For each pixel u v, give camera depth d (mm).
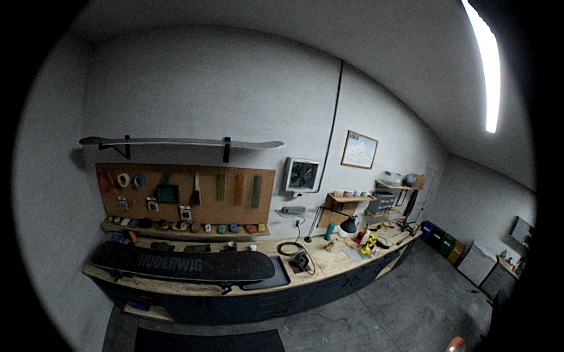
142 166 894
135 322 754
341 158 1390
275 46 861
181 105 861
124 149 813
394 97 1312
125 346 425
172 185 975
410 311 1181
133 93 691
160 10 360
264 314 1185
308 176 1299
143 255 782
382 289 1717
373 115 1318
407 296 1466
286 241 1514
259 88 971
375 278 1859
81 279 428
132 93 687
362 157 1455
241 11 540
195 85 837
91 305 402
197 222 1172
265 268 1001
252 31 767
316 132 1221
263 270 975
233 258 1020
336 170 1424
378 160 1563
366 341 953
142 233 1090
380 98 1265
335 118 1196
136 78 653
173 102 833
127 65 573
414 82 827
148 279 735
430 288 1458
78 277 402
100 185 753
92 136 589
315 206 1513
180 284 809
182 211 1090
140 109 761
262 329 1193
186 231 1093
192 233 1091
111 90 597
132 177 890
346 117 1243
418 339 689
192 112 905
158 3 291
